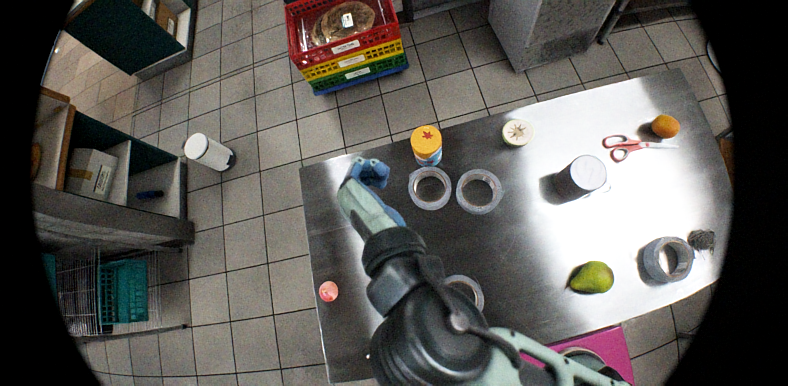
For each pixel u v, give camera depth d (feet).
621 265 2.228
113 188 5.217
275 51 7.468
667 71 2.566
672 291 2.078
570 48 5.581
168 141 7.373
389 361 0.741
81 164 4.845
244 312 5.733
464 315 0.730
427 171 2.612
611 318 2.137
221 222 6.394
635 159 2.425
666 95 2.510
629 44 5.723
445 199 2.513
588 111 2.624
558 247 2.370
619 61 5.674
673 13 5.702
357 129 6.377
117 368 5.907
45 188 3.508
